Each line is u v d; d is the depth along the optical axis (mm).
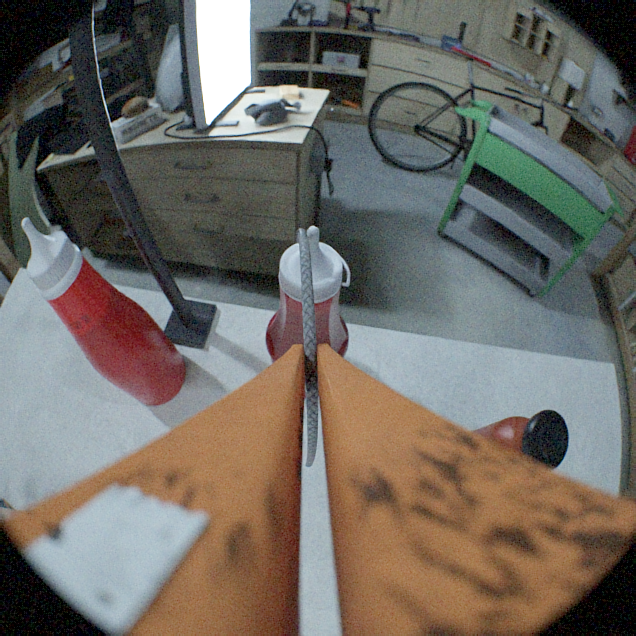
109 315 194
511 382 358
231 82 758
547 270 1375
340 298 1312
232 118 781
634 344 1108
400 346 377
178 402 319
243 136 711
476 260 1503
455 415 333
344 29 1512
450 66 1533
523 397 346
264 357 358
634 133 1139
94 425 286
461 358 373
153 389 273
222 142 711
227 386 336
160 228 1078
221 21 502
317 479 290
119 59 1368
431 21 1442
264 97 891
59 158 739
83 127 839
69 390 302
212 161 791
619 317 1289
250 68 2139
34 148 746
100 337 192
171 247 1178
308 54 1980
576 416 329
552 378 362
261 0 1432
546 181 909
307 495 280
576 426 320
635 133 1121
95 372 322
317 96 910
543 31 943
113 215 1362
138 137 742
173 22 1344
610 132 1414
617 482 253
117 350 210
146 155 766
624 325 1242
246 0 556
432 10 1328
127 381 236
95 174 1158
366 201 1663
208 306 373
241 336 369
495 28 1262
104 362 208
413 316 1292
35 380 296
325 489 285
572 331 1320
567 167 791
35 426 261
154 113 743
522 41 1195
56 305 150
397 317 1284
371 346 374
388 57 1601
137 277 1302
